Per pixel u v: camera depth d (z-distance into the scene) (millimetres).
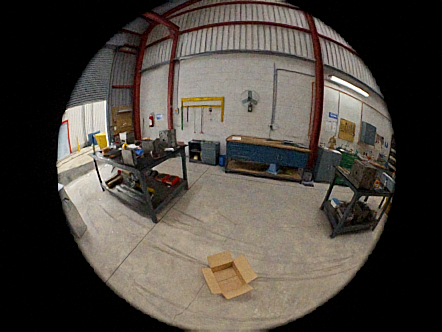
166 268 1055
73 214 830
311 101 2761
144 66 3494
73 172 2442
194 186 2728
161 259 1151
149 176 2523
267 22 2065
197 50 2976
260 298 790
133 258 1035
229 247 1444
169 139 2053
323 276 840
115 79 2796
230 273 1092
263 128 3380
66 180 1893
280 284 916
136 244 1243
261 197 2470
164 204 1882
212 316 595
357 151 2590
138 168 1320
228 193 2566
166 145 2030
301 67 2487
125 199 1732
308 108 2854
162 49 3136
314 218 1840
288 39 2268
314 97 2694
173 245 1380
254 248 1427
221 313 637
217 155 3790
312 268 1008
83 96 1758
